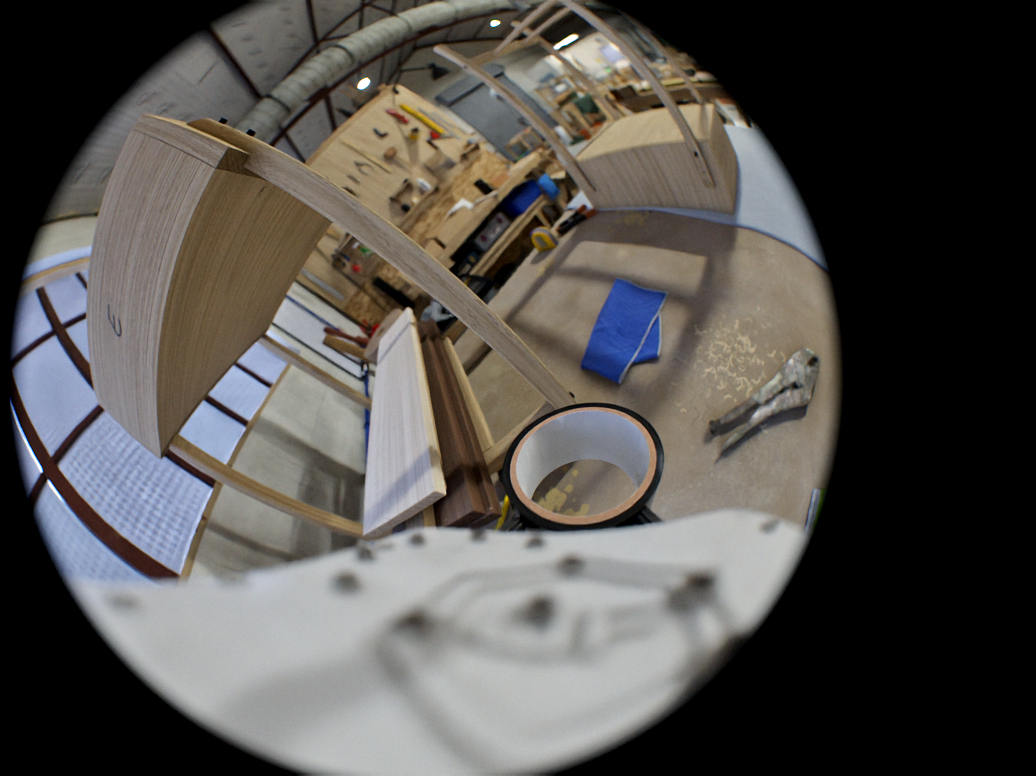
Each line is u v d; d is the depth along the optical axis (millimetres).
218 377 399
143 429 198
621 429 127
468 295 201
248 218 187
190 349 226
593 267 505
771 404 93
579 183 537
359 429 1159
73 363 218
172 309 149
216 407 723
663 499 199
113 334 127
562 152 455
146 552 216
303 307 1880
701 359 223
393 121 1759
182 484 433
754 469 99
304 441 836
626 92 658
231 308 297
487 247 2117
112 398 164
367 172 2001
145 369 158
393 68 3613
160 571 202
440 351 583
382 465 346
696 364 229
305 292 2350
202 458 289
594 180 478
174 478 423
